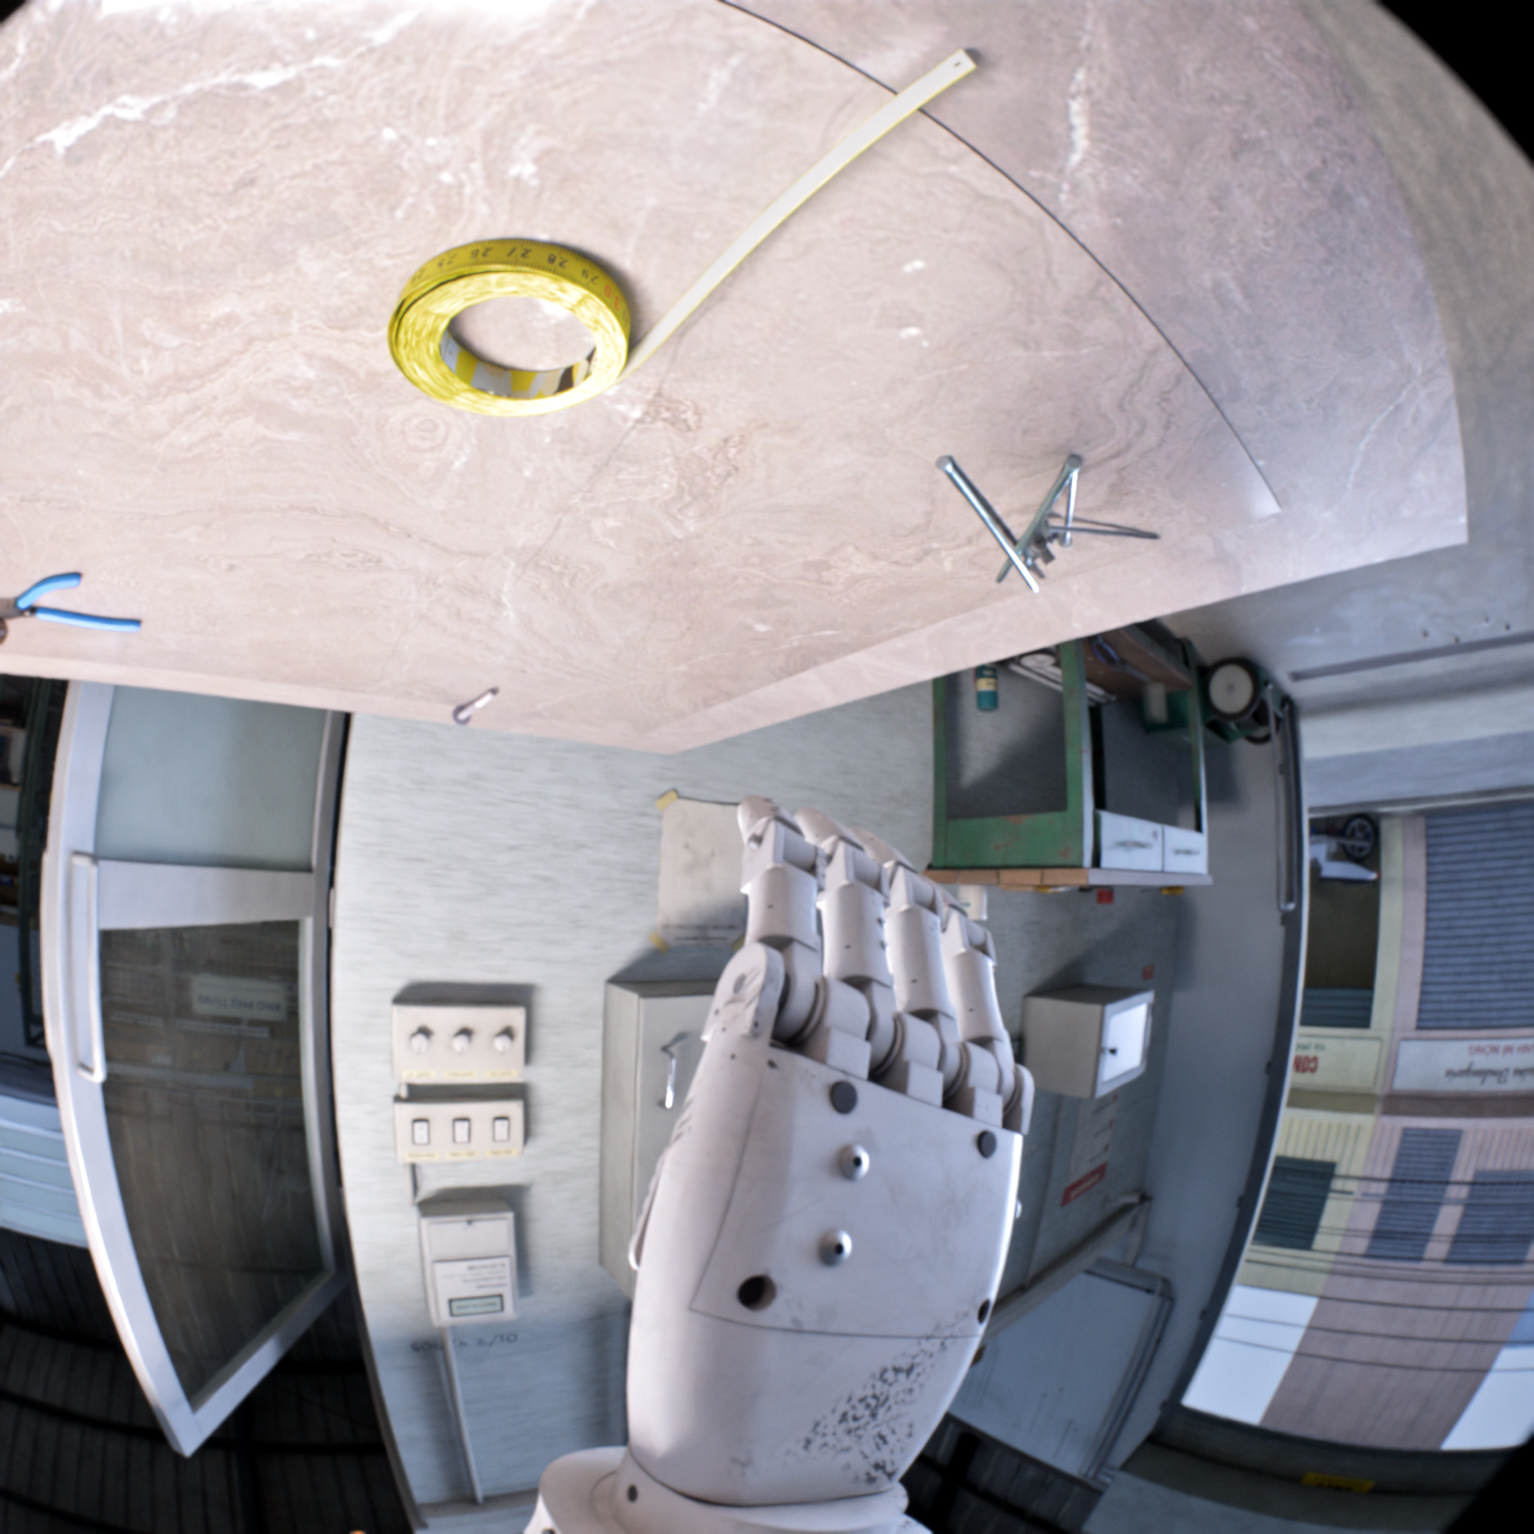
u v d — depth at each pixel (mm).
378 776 1091
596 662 512
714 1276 83
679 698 607
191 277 114
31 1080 3132
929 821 1786
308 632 438
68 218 67
